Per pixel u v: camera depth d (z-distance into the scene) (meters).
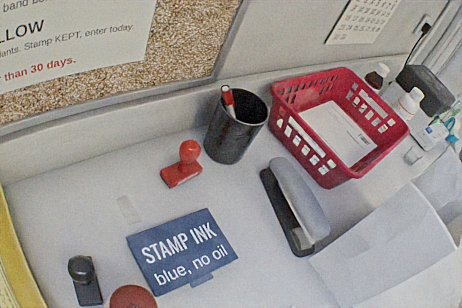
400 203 0.293
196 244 0.358
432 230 0.267
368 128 0.682
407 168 0.664
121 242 0.339
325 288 0.394
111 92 0.339
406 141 0.744
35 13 0.202
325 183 0.507
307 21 0.492
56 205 0.332
